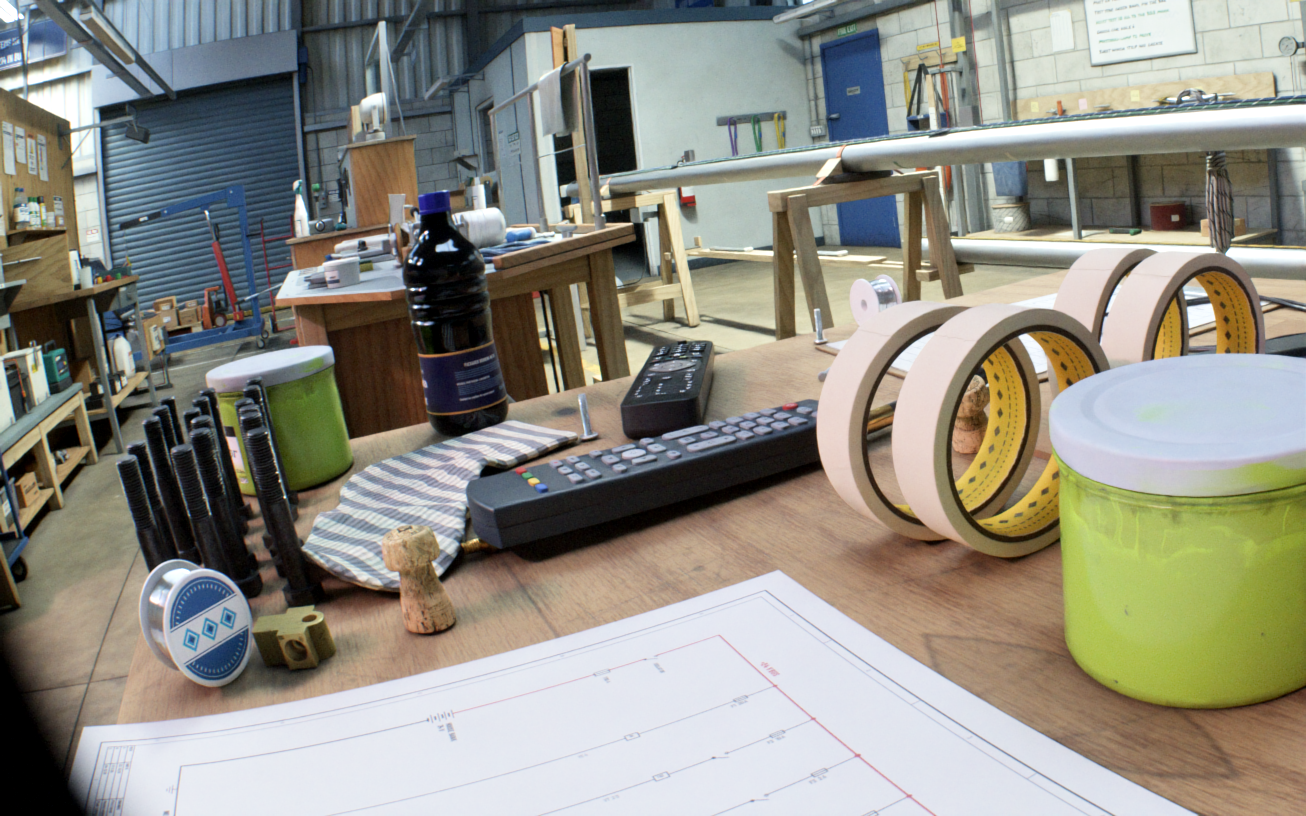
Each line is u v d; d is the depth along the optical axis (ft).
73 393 9.183
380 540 1.121
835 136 30.034
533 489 1.189
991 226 24.922
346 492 1.400
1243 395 0.804
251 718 0.677
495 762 0.678
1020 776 0.651
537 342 7.725
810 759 0.701
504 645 0.914
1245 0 17.604
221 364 18.613
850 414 1.064
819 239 31.414
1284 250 8.205
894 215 28.139
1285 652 0.690
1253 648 0.687
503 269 5.941
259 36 28.934
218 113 28.643
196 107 27.923
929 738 0.721
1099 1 20.583
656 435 1.701
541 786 0.649
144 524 0.819
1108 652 0.756
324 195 32.057
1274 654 0.688
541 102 8.895
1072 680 0.795
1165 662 0.713
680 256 18.021
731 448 1.371
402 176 12.448
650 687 0.828
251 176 29.841
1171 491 0.682
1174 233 18.664
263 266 30.289
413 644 0.900
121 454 10.314
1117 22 20.297
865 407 1.075
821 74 30.100
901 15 26.372
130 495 0.807
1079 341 1.116
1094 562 0.757
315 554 0.995
